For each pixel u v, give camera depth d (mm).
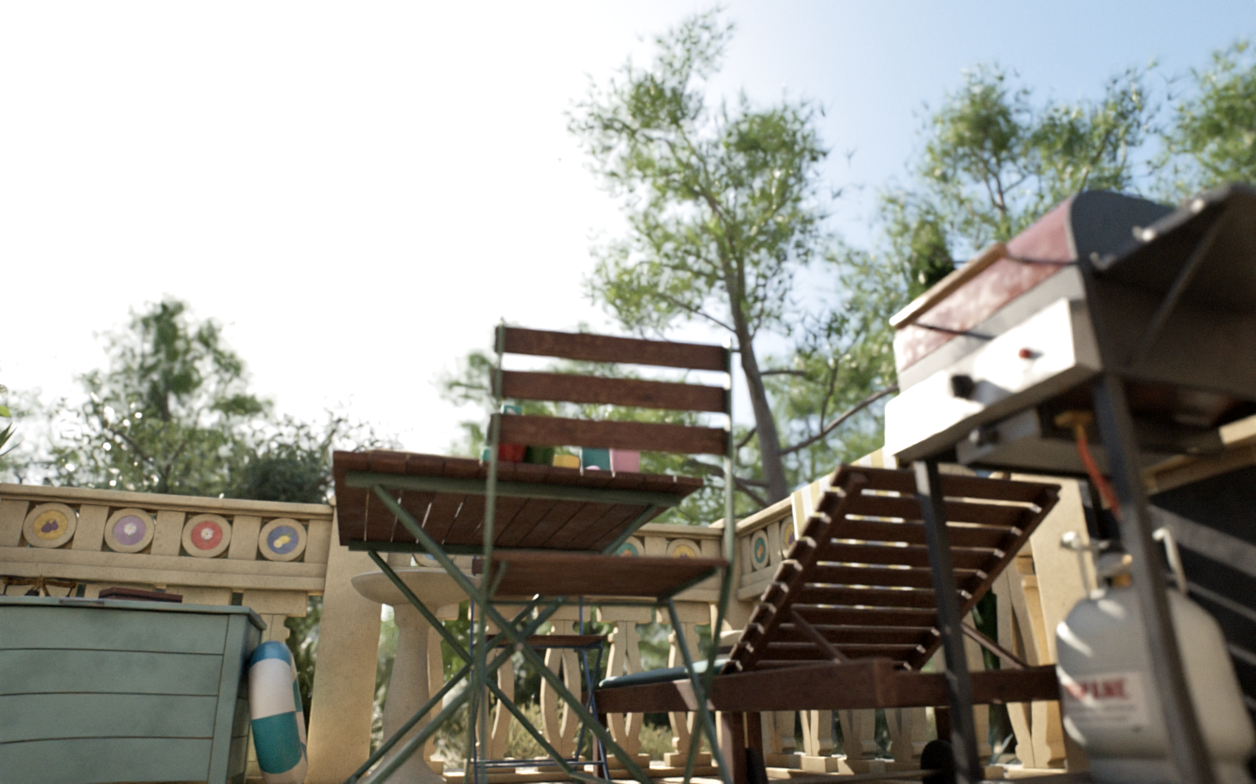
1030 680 1374
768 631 1774
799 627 1693
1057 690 1385
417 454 1694
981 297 1291
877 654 1975
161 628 2211
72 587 2464
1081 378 1074
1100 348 1055
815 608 1807
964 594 1846
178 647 2208
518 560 1251
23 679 2068
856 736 2482
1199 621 1079
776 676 1580
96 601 2136
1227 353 1145
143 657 2171
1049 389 1114
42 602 2122
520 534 2291
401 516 1657
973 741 1231
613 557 1281
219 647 2241
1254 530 1199
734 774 1718
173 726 2136
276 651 2371
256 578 2791
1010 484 1621
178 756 2115
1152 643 935
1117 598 1134
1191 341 1127
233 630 2263
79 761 2043
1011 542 1722
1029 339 1125
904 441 1363
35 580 2419
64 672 2099
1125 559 1146
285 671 2323
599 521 2152
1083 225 1137
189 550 2785
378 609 2851
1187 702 900
